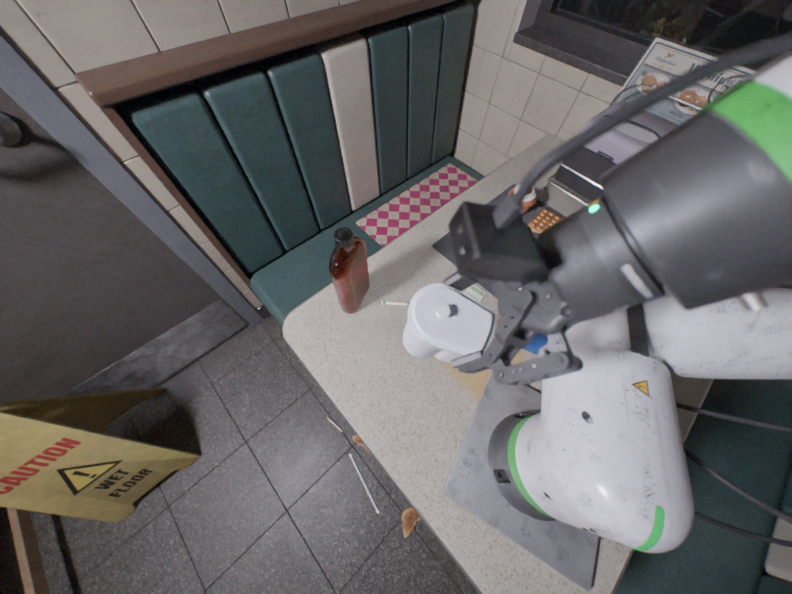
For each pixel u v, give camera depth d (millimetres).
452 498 451
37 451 725
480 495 454
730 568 649
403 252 714
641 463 265
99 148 617
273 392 1242
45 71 510
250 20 656
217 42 608
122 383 1089
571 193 793
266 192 847
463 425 517
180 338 1143
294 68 698
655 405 291
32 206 617
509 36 966
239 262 938
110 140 625
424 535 1014
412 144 1155
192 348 1225
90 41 522
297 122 783
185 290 1016
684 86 117
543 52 909
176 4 564
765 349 293
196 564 956
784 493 714
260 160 777
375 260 699
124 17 531
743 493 286
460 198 821
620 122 122
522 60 979
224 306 1195
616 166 171
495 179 869
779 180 114
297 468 1103
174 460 1031
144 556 962
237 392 1237
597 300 180
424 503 457
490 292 662
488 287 669
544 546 425
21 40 474
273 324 1403
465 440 494
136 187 707
